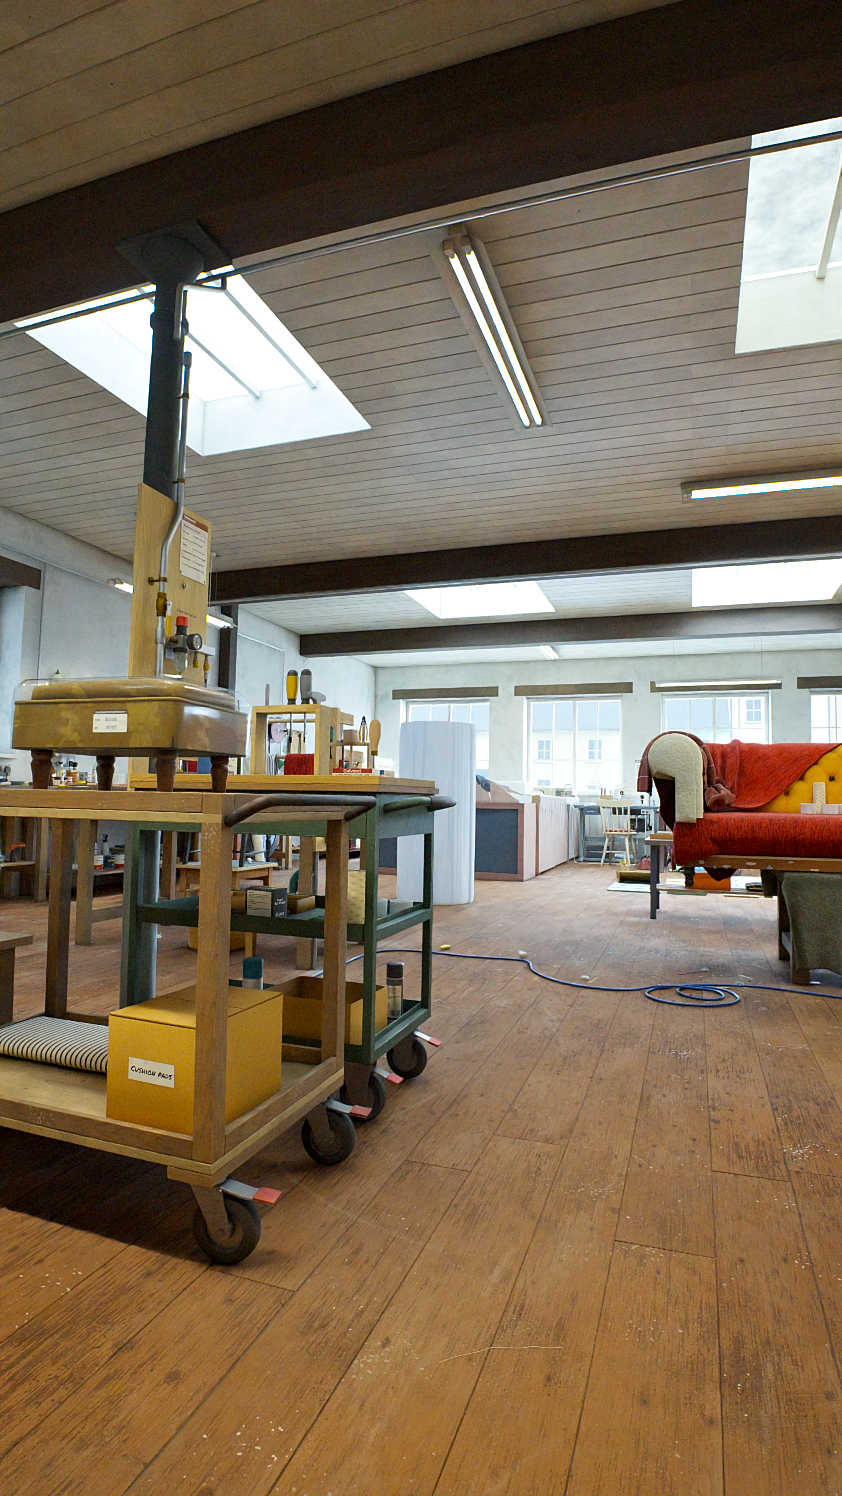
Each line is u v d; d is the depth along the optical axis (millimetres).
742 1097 2095
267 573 7261
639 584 7619
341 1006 1734
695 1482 868
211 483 5327
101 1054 1652
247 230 2523
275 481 5285
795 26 1868
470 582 6551
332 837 1752
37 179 2636
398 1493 852
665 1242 1385
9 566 5849
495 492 5412
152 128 2424
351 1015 1904
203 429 4915
